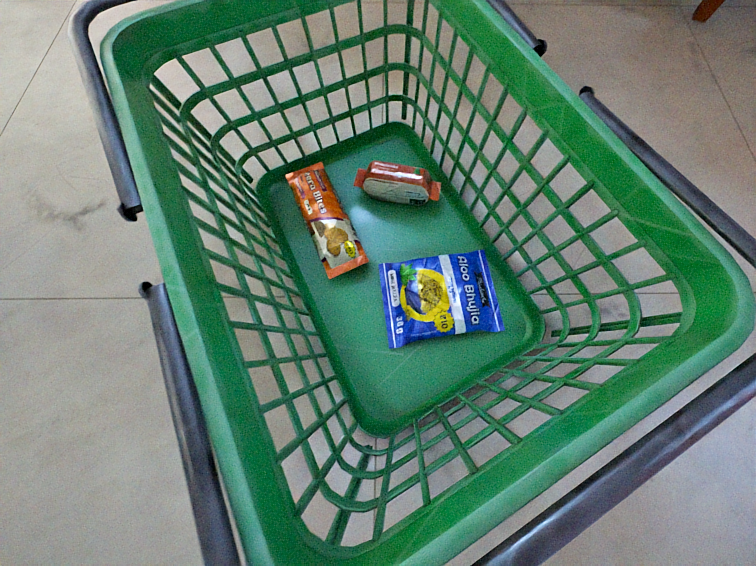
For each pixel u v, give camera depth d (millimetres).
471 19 292
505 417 225
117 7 605
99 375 372
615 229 454
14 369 373
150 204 201
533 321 395
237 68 554
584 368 235
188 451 149
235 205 331
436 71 560
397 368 377
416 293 383
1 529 319
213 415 159
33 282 411
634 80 562
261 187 444
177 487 335
